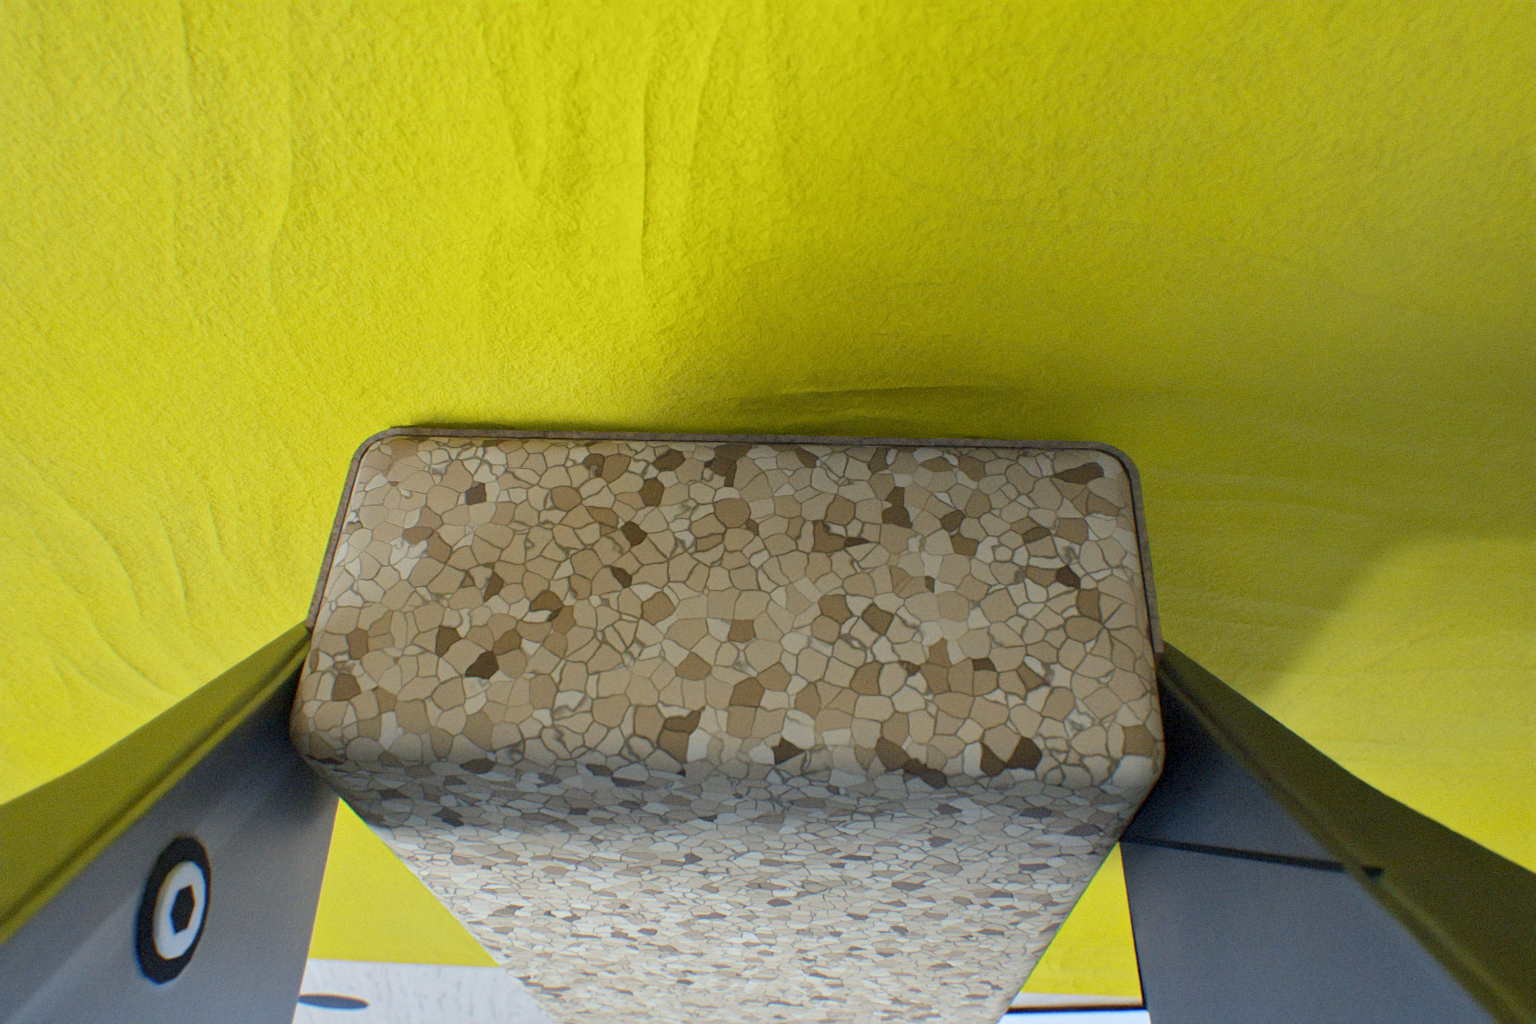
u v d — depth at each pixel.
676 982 0.143
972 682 0.086
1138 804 0.088
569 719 0.086
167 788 0.073
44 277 0.090
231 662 0.144
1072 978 0.255
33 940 0.060
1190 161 0.076
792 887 0.107
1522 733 0.146
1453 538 0.111
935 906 0.110
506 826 0.097
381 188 0.081
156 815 0.071
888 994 0.142
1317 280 0.085
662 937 0.125
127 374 0.099
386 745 0.086
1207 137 0.075
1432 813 0.170
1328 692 0.139
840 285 0.087
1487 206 0.078
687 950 0.129
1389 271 0.084
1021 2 0.068
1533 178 0.076
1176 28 0.069
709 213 0.082
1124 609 0.088
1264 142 0.075
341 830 0.196
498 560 0.093
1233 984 0.080
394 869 0.213
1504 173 0.076
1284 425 0.098
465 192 0.081
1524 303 0.086
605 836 0.098
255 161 0.080
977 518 0.093
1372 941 0.064
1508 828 0.173
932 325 0.090
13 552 0.124
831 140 0.076
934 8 0.068
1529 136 0.074
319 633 0.091
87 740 0.167
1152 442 0.101
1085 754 0.083
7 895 0.061
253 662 0.090
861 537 0.093
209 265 0.088
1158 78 0.071
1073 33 0.069
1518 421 0.097
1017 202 0.080
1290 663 0.133
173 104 0.076
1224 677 0.137
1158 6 0.068
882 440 0.100
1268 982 0.075
